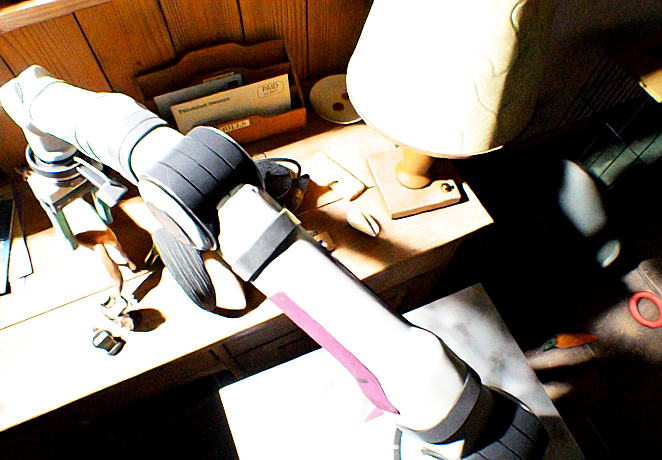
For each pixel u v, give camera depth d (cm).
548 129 179.2
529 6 41.8
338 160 84.7
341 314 28.8
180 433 128.9
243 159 28.5
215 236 28.4
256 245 27.8
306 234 29.9
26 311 68.4
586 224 166.0
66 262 72.8
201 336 67.5
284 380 64.6
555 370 151.3
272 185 73.5
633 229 171.5
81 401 63.7
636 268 171.8
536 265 161.6
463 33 43.5
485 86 47.6
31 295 69.8
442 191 78.5
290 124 85.7
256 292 71.2
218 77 77.1
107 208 63.1
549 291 164.3
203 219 27.1
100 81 73.3
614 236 151.3
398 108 52.4
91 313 68.7
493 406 32.4
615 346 155.9
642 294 163.0
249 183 29.0
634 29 142.4
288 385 64.2
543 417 62.8
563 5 116.0
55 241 74.7
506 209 173.4
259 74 80.3
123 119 30.2
